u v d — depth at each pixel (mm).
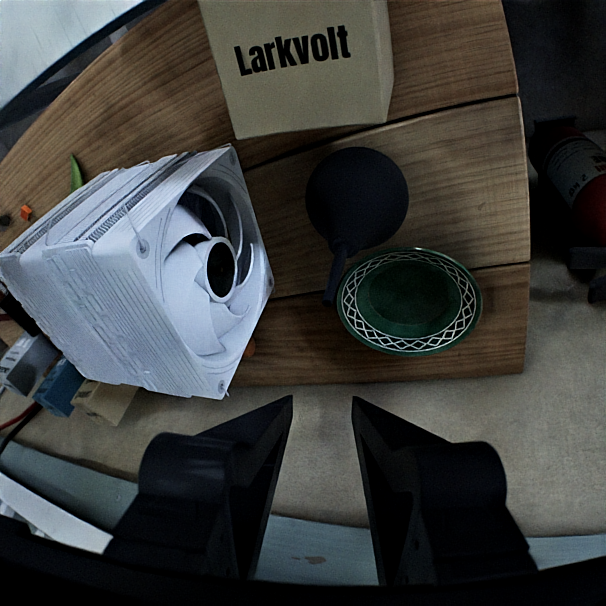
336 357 413
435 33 160
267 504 106
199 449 72
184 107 233
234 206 229
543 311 396
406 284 302
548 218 509
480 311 278
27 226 376
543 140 467
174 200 163
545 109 668
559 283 412
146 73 215
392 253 265
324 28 95
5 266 173
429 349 333
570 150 396
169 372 209
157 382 227
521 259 255
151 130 252
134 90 227
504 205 228
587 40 508
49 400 529
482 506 63
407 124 208
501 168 209
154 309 164
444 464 67
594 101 603
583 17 474
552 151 434
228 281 227
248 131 130
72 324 200
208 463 69
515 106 176
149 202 166
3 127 467
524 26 546
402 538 91
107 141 267
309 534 315
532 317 398
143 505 65
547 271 436
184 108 233
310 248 307
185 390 222
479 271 277
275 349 432
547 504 257
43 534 415
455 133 202
